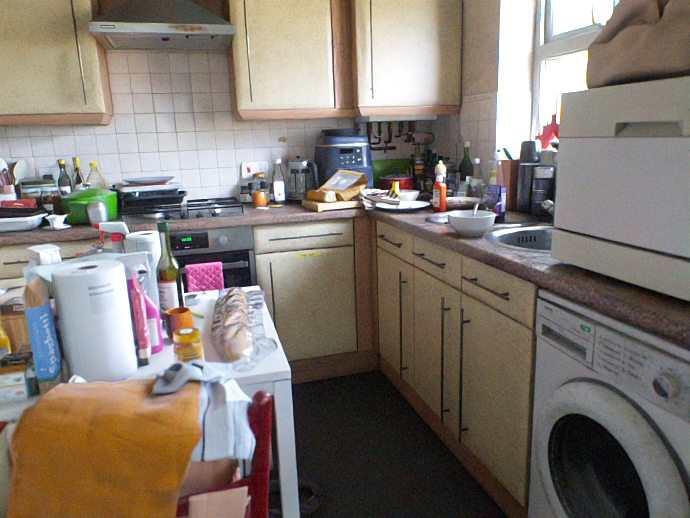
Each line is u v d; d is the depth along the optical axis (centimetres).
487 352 169.0
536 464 151.4
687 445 101.8
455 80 282.1
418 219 221.3
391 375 274.2
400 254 232.2
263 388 122.8
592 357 122.8
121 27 223.9
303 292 263.1
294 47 262.2
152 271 166.3
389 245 243.9
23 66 230.8
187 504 99.0
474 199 258.1
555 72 260.7
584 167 128.1
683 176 102.8
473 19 268.7
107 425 86.9
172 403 93.0
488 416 172.5
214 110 286.7
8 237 217.4
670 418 104.7
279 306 261.0
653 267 111.1
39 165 267.9
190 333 122.4
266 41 257.8
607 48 125.4
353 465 208.0
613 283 122.0
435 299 202.2
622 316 109.4
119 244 171.3
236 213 256.1
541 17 248.1
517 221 223.4
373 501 187.3
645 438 106.9
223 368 107.6
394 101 274.8
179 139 284.6
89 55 237.2
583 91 125.9
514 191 231.4
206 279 240.7
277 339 141.2
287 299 261.5
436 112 285.2
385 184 298.6
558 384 137.4
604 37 128.1
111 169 278.0
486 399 172.6
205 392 100.9
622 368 114.1
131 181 259.7
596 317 122.4
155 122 279.6
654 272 111.0
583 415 123.1
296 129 301.7
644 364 108.5
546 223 201.5
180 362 103.7
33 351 110.3
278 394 123.4
